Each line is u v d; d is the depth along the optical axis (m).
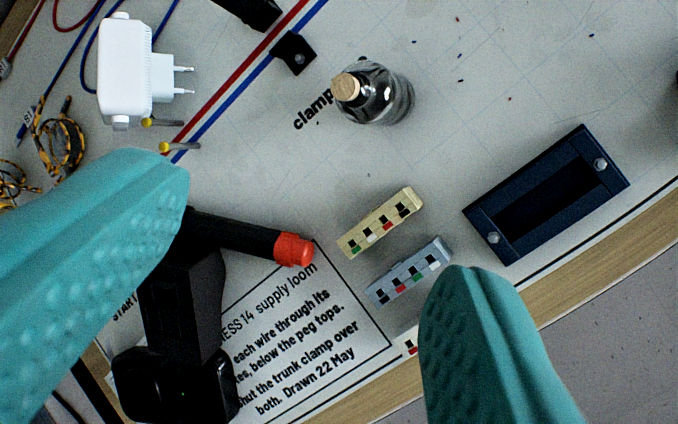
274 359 0.425
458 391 0.057
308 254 0.376
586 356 1.112
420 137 0.346
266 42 0.380
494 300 0.065
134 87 0.348
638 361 1.067
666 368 1.043
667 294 1.022
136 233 0.057
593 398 1.119
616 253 0.310
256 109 0.393
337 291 0.391
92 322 0.052
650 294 1.038
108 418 0.574
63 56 0.466
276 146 0.391
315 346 0.407
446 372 0.063
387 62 0.347
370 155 0.362
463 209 0.340
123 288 0.060
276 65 0.380
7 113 0.514
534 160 0.317
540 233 0.310
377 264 0.374
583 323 1.105
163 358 0.442
